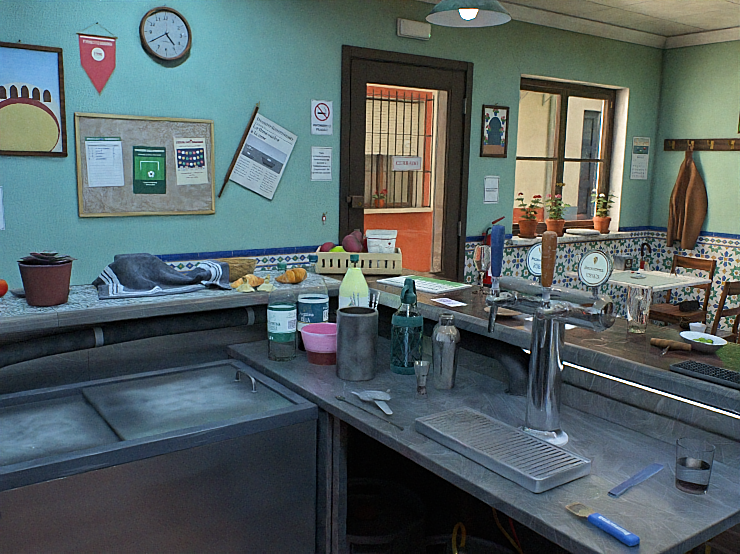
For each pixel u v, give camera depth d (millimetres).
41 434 1706
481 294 2394
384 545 2121
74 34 3250
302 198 4088
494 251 1570
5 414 1831
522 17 4888
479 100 4789
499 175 5006
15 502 1468
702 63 5670
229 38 3689
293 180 4036
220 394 1974
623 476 1453
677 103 5872
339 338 2042
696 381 1477
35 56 3164
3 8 3069
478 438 1571
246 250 3913
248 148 3832
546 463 1445
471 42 4671
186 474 1689
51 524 1518
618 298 6073
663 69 5952
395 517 2266
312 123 4052
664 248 6071
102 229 3452
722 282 5672
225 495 1760
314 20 3965
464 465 1488
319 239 4197
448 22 2355
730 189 5561
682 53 5803
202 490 1720
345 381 2034
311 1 3937
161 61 3501
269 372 2136
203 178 3706
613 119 5861
